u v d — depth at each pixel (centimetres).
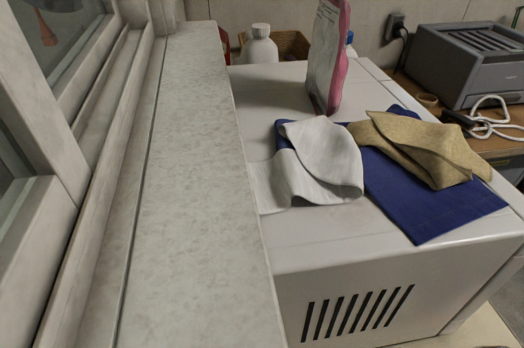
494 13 149.9
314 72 45.3
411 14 143.3
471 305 40.4
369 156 36.0
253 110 47.0
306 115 45.9
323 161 35.7
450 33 137.0
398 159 35.0
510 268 34.5
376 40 148.7
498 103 126.7
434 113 125.8
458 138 38.2
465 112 126.3
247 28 135.1
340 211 31.7
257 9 130.7
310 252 28.0
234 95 50.7
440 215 30.8
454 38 133.7
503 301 142.9
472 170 35.1
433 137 37.3
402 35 149.3
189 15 127.8
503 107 122.6
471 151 38.5
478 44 128.6
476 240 29.1
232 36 136.2
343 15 35.6
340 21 36.3
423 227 29.7
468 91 120.3
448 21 148.6
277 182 33.8
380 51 152.8
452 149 37.3
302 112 46.6
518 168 128.5
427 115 46.2
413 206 31.7
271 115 45.9
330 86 42.6
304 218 31.0
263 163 37.1
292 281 28.0
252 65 59.9
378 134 37.7
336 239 29.1
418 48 141.7
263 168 36.3
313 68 44.6
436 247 28.6
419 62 142.2
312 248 28.3
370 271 29.3
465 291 36.8
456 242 28.9
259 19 133.5
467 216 30.7
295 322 34.2
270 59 75.9
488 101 125.0
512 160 124.3
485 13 149.1
